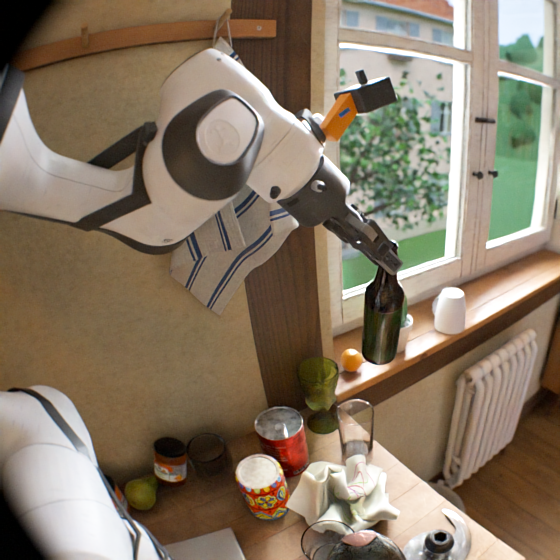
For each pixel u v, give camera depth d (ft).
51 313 1.371
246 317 2.186
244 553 1.611
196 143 0.844
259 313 2.232
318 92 1.985
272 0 1.573
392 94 1.342
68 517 0.519
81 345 1.527
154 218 0.978
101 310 1.570
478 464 4.430
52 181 0.780
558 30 3.853
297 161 1.216
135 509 1.706
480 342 4.121
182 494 1.899
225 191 0.948
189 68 0.925
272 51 1.709
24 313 1.257
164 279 1.775
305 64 1.859
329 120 1.336
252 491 1.708
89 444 0.870
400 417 3.611
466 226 3.791
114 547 0.576
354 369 2.810
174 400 2.005
